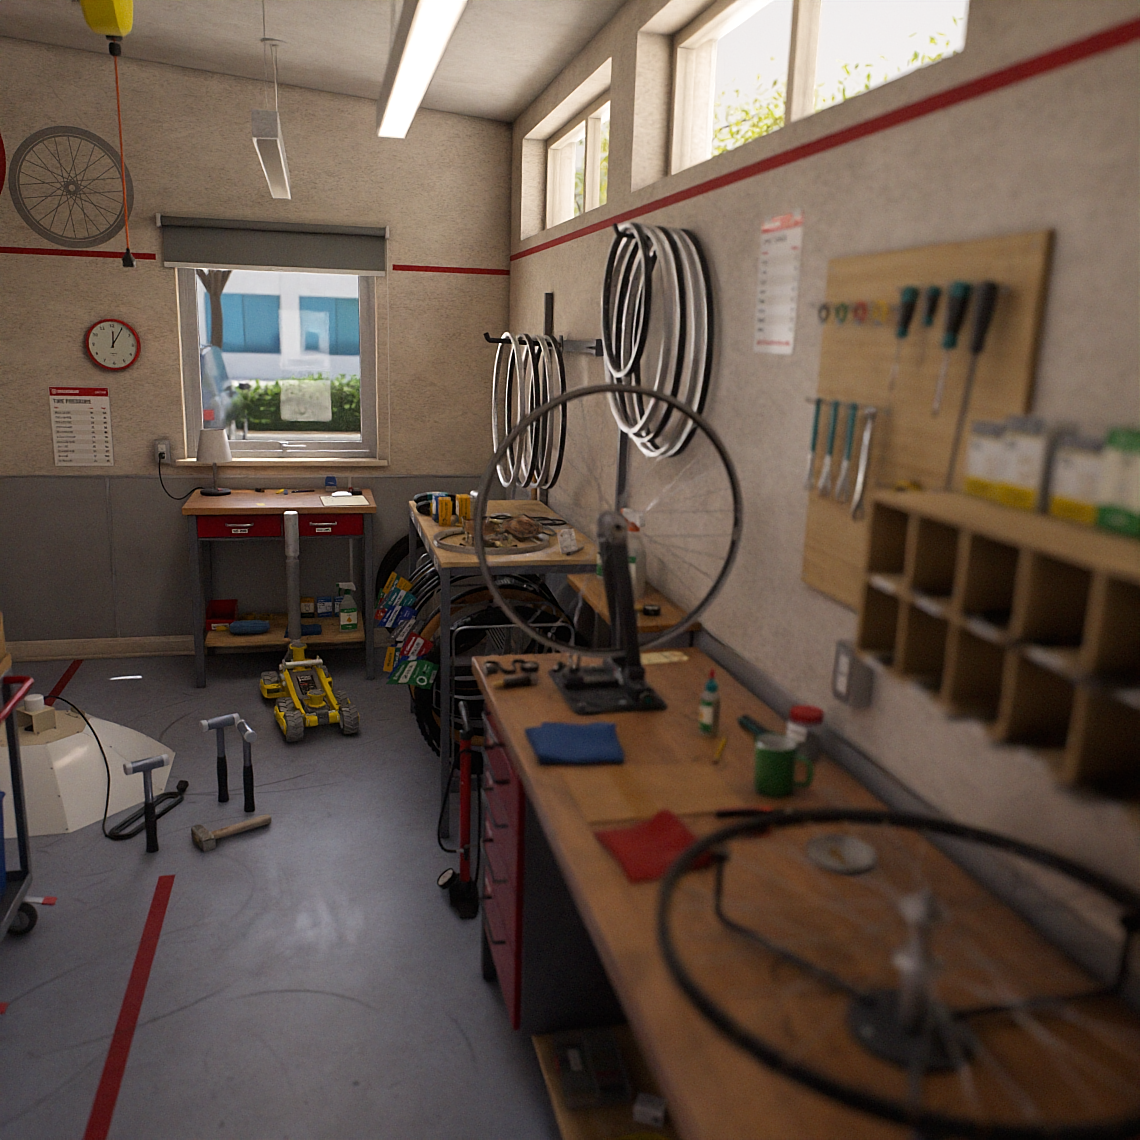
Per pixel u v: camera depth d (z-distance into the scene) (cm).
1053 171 141.9
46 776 362.7
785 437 225.8
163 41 443.2
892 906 151.4
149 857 338.5
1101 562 98.9
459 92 473.9
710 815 178.6
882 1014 125.6
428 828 364.1
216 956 286.4
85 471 517.0
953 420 163.1
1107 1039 123.5
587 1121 207.7
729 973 134.1
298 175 508.2
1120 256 130.5
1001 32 151.9
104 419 513.1
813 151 209.7
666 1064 116.9
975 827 146.6
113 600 534.5
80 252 493.7
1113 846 134.2
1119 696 102.5
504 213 535.2
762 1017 125.6
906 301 167.9
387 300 531.7
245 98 494.9
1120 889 130.9
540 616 351.1
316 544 552.2
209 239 503.8
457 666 473.4
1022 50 147.5
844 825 176.4
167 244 500.0
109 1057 245.7
